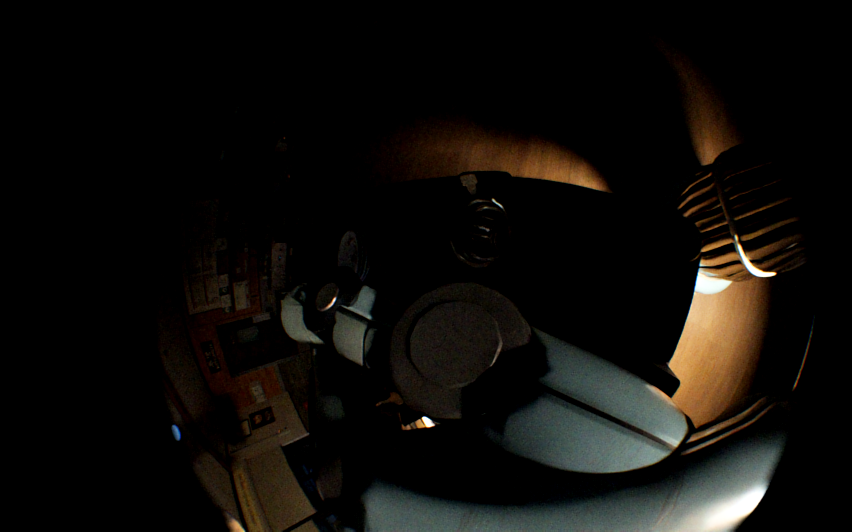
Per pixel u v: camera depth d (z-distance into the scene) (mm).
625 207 207
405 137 1273
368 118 1541
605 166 713
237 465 733
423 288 392
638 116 503
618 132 608
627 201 203
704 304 576
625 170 666
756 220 96
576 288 264
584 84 569
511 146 916
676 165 497
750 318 386
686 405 651
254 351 1935
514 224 242
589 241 243
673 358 700
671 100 327
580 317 207
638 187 657
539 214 269
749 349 392
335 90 1330
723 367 511
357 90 1474
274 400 2223
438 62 940
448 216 338
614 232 223
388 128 1368
